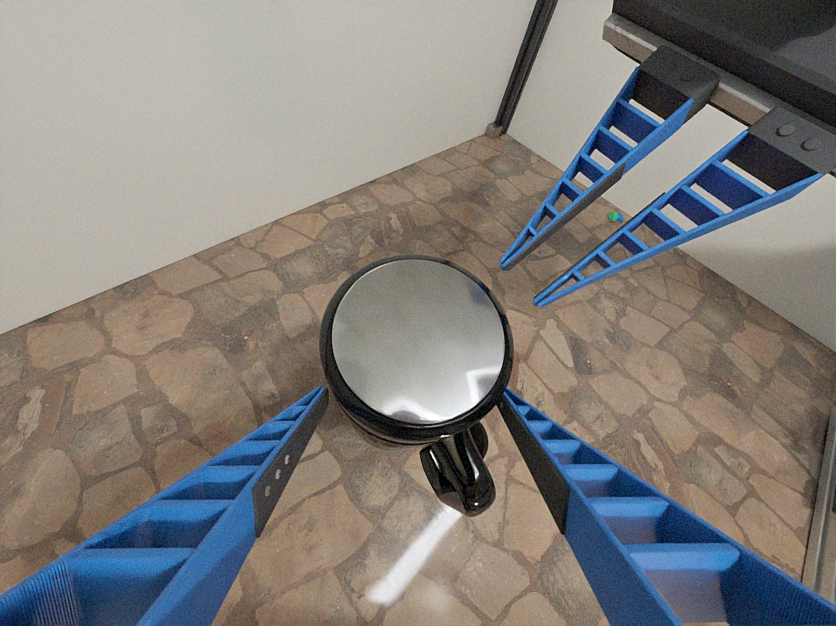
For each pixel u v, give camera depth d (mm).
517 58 907
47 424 446
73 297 535
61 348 502
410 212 801
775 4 115
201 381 508
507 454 521
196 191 555
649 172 853
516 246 158
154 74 416
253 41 464
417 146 878
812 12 110
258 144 573
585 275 777
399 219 781
